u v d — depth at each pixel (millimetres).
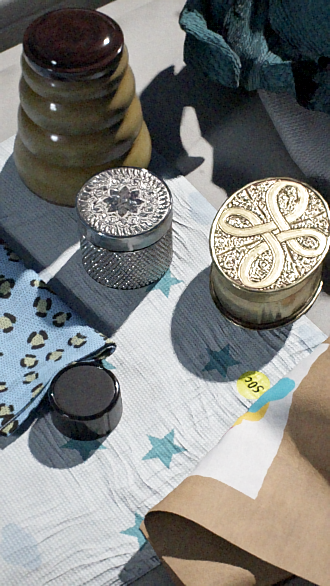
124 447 738
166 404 754
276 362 771
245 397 757
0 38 993
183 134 884
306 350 775
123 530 706
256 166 866
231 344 779
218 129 887
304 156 850
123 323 789
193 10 882
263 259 770
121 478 726
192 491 690
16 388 754
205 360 772
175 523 692
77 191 828
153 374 767
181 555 679
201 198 848
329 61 837
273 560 672
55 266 816
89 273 809
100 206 780
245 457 717
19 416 742
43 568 693
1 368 765
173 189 852
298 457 726
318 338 780
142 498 718
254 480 707
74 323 776
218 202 847
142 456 734
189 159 870
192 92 908
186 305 797
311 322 787
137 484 723
